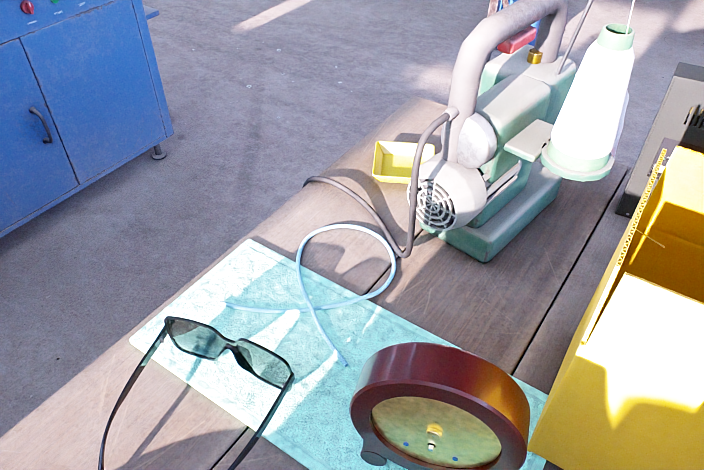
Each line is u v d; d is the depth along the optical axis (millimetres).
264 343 602
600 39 504
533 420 540
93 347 1642
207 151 2348
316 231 728
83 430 535
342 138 2422
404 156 846
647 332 367
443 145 603
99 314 1729
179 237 1975
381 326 619
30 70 1705
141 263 1884
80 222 2029
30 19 1649
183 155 2326
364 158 851
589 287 667
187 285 666
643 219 495
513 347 605
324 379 571
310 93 2694
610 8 3428
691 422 392
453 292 660
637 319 365
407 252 643
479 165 590
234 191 2159
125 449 522
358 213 760
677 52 3008
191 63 2905
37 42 1690
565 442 479
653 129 673
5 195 1794
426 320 630
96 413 548
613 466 463
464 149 588
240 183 2195
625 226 744
